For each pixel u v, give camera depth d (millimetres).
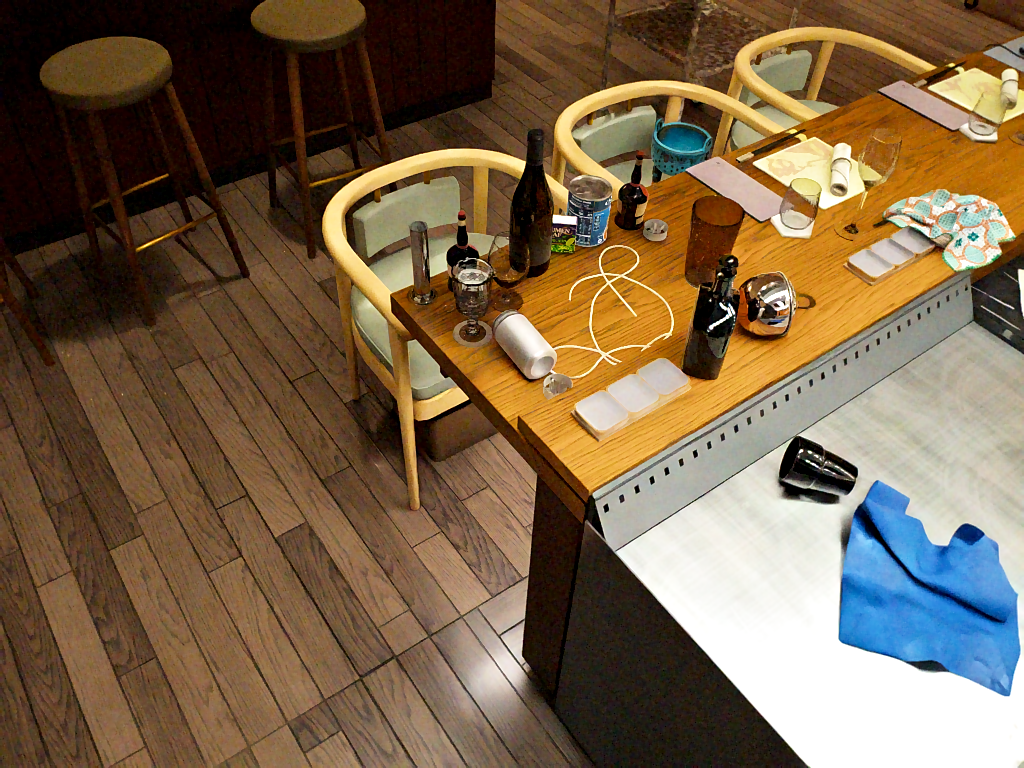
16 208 2736
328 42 2429
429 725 1820
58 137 2678
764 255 1730
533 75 3801
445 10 3229
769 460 1438
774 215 1815
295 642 1941
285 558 2090
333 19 2461
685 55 2990
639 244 1742
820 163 1949
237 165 3143
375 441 2348
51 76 2203
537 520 1481
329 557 2096
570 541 1401
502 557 2109
